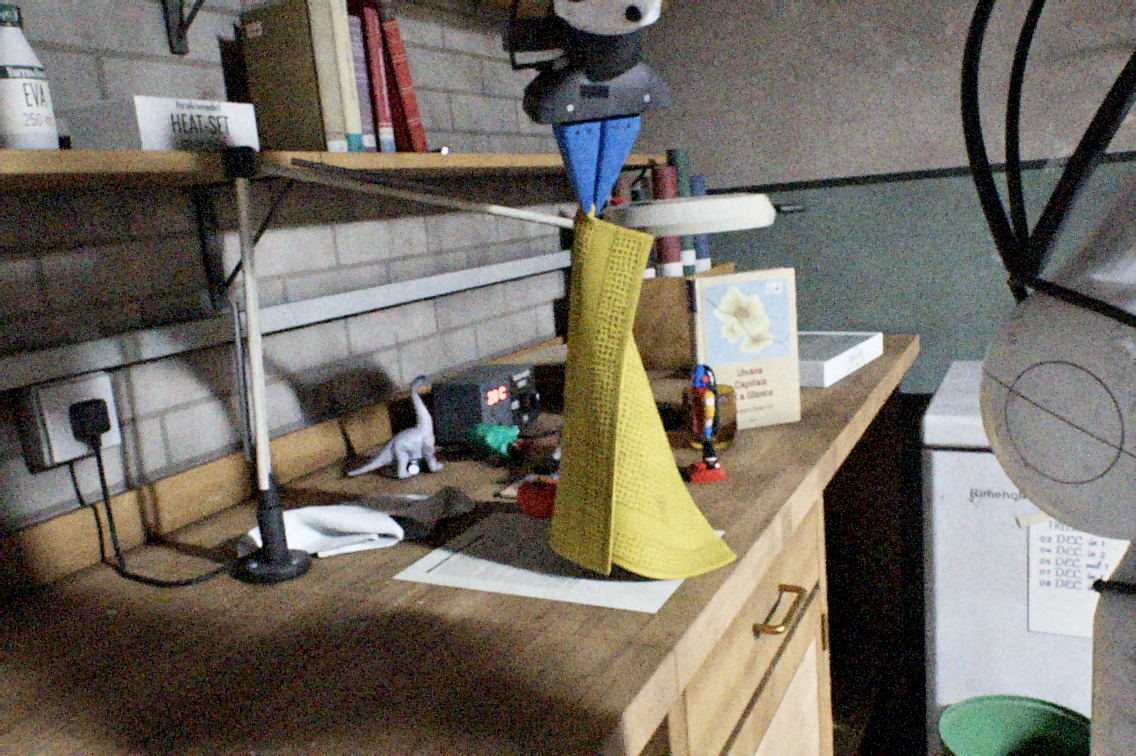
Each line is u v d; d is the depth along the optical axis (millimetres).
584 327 868
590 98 774
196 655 833
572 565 959
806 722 1339
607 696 702
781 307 1420
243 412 979
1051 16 1928
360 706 720
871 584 2255
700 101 2303
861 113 2137
